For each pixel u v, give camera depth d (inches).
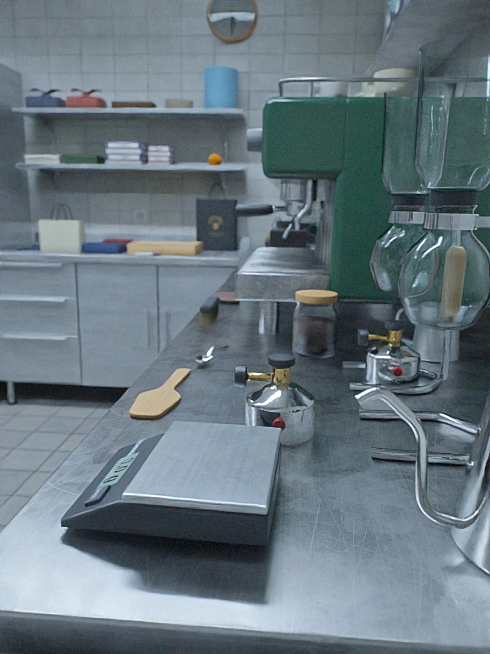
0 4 123.61
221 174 120.61
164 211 130.96
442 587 15.01
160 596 14.48
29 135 129.62
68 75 125.82
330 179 40.47
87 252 113.47
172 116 120.88
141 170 124.42
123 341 114.31
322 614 13.94
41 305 114.05
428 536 17.34
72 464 21.71
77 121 127.96
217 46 121.75
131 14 121.76
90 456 22.42
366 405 28.75
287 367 23.95
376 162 39.26
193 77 123.63
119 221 132.42
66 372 116.98
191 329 45.64
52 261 110.82
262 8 119.26
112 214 132.18
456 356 37.24
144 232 132.51
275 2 118.77
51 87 126.73
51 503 18.87
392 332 32.03
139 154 120.29
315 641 13.26
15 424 110.91
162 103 125.46
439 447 23.83
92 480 20.48
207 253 118.08
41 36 124.41
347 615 13.92
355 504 19.14
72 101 118.75
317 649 13.30
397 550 16.60
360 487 20.31
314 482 20.62
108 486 17.89
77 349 115.58
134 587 14.80
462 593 14.79
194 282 110.20
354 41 119.19
